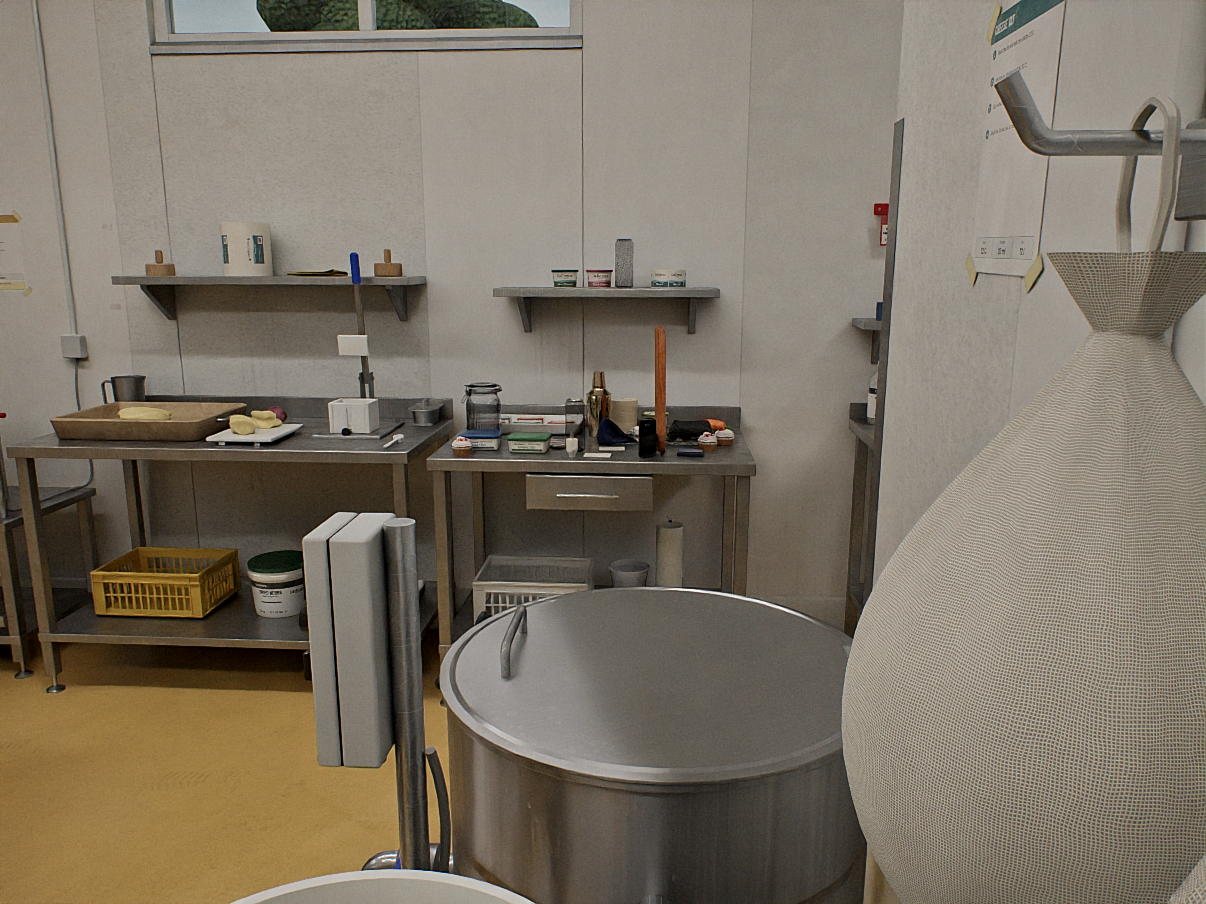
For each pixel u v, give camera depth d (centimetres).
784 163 328.4
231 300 353.2
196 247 349.8
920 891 30.9
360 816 246.2
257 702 310.2
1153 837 25.6
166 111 339.7
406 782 83.9
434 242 343.1
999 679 27.5
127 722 296.6
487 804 102.5
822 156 327.0
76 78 339.4
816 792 97.5
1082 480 28.3
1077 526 27.8
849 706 33.6
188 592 348.5
